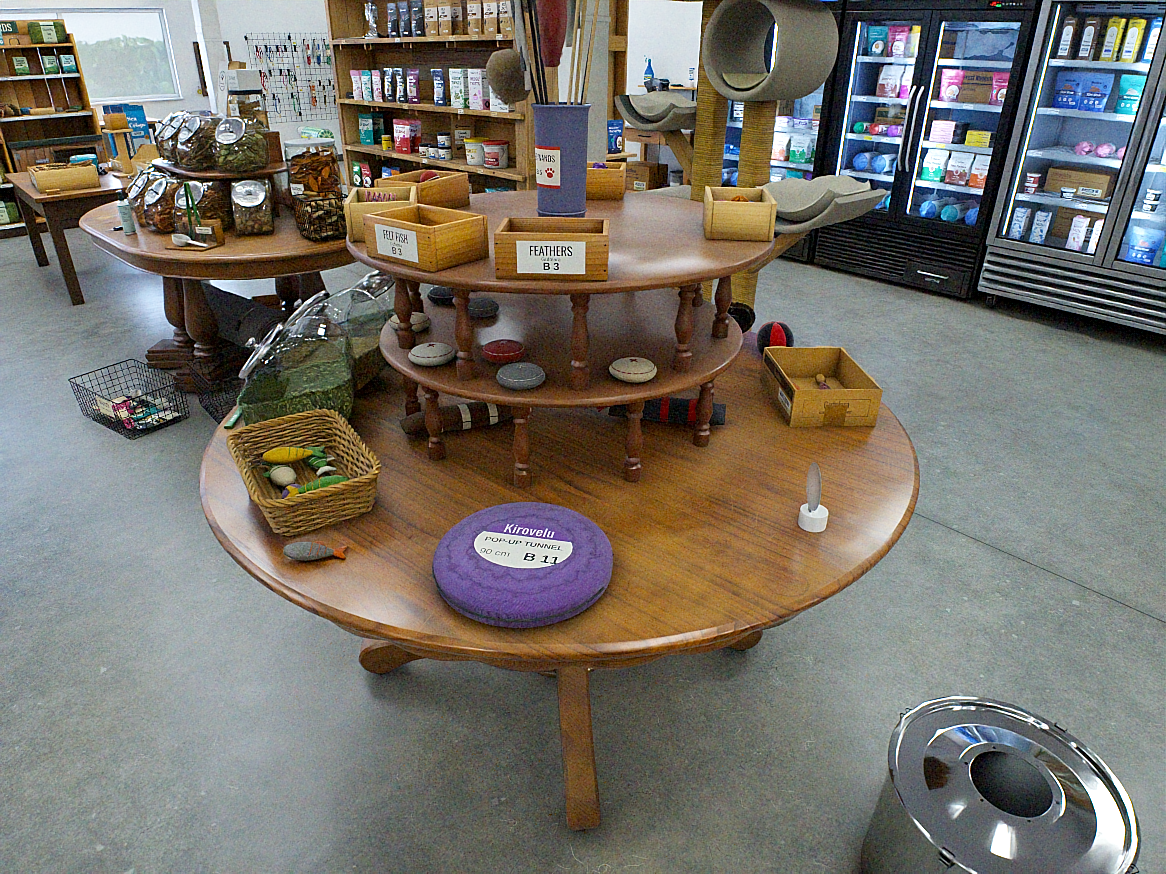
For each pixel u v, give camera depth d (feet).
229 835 4.993
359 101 18.551
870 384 5.199
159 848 4.887
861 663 6.510
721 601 3.500
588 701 5.334
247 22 31.020
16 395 11.433
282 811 5.172
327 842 4.971
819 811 5.214
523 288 3.560
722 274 3.844
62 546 7.918
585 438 4.955
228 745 5.665
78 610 7.006
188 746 5.644
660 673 6.405
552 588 3.323
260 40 31.636
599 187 5.474
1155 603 7.198
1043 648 6.657
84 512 8.516
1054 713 5.981
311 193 10.040
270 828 5.051
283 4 31.716
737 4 9.152
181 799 5.229
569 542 3.623
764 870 4.825
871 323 14.746
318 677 6.317
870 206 9.678
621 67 15.567
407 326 4.555
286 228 10.745
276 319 11.501
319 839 4.989
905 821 4.164
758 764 5.574
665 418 5.109
